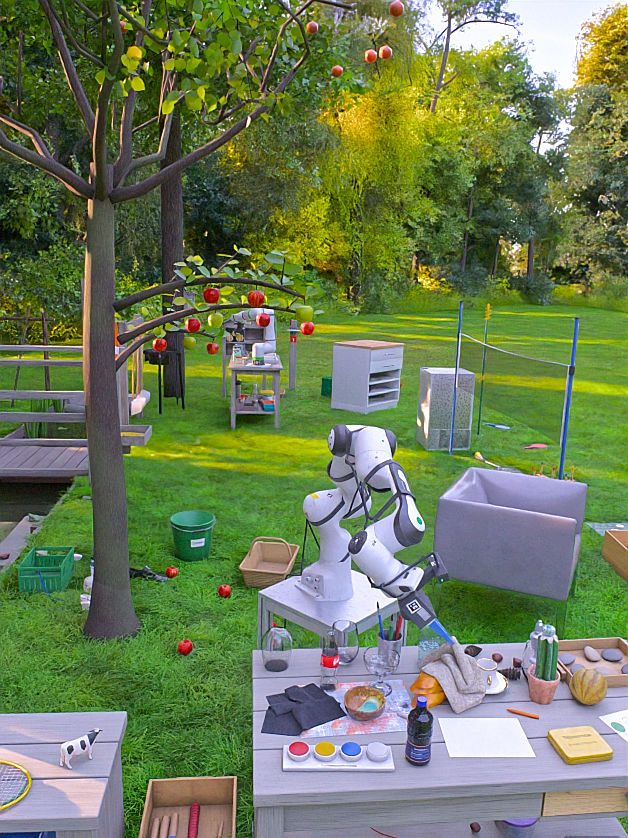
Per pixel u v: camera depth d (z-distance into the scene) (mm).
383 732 1699
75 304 15825
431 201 34962
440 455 7070
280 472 6304
